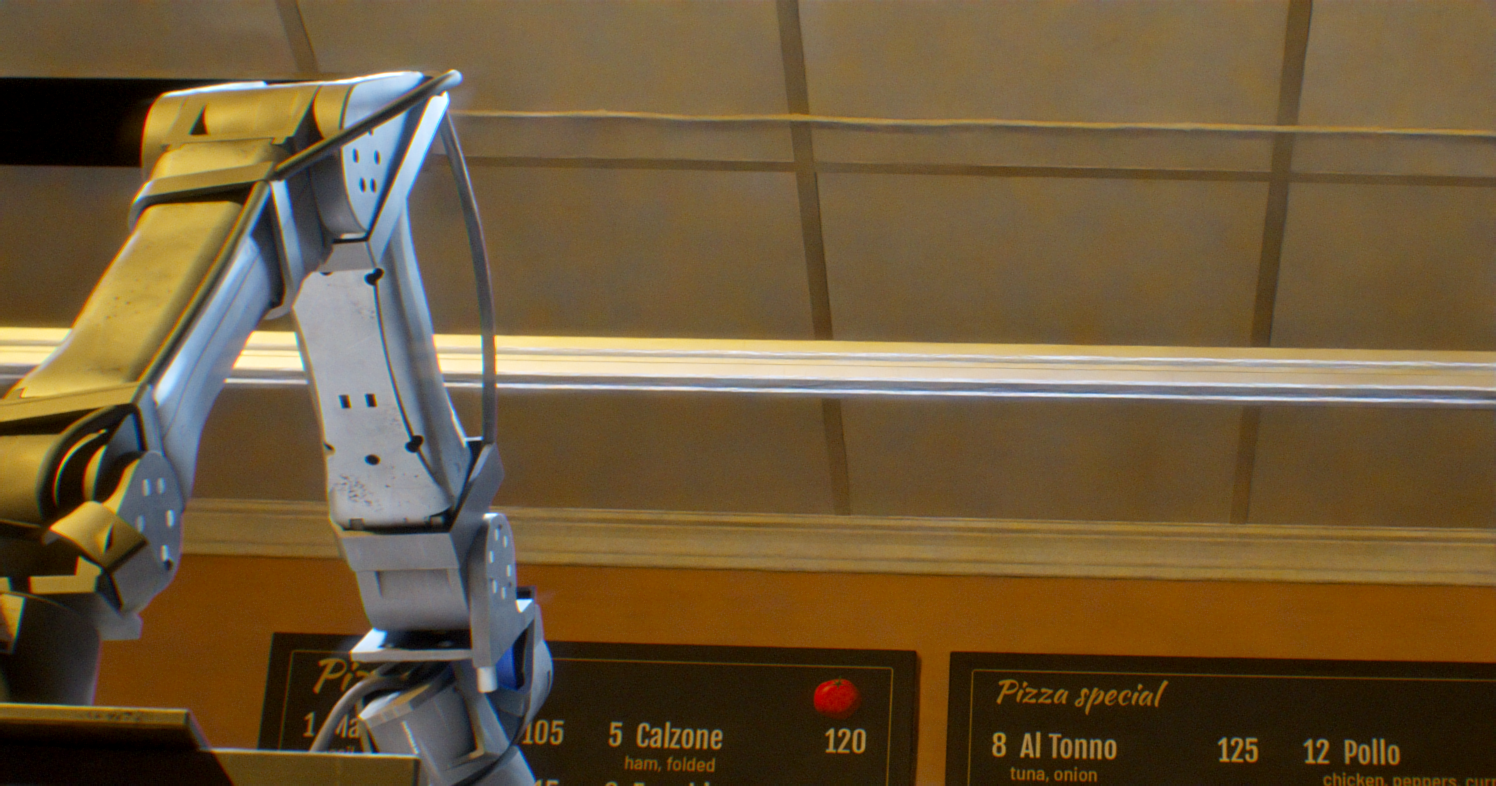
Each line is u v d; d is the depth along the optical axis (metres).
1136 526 5.080
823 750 4.920
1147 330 4.564
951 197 4.277
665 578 5.103
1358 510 5.026
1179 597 5.082
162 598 5.089
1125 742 4.923
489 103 4.113
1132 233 4.342
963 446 4.880
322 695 4.966
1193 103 4.070
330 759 0.983
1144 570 5.088
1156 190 4.248
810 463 4.941
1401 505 5.008
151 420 1.132
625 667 4.987
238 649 5.047
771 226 4.353
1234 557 5.089
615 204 4.315
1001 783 4.893
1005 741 4.925
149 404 1.129
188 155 1.302
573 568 5.112
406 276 1.447
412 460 1.469
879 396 2.281
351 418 1.460
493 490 1.528
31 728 0.979
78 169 4.273
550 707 4.955
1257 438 4.832
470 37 3.987
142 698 5.007
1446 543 5.077
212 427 4.899
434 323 4.603
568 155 4.213
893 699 4.959
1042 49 3.978
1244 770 4.900
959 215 4.315
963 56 3.995
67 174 4.285
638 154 4.207
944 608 5.075
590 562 5.101
